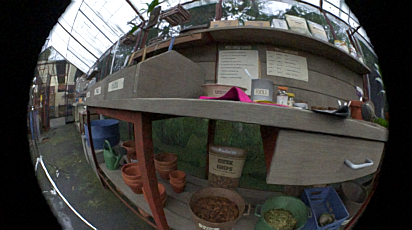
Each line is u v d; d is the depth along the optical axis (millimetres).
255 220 450
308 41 404
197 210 444
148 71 302
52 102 2203
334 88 458
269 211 426
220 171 703
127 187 609
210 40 712
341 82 414
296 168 148
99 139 831
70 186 423
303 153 143
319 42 349
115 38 1464
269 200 439
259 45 644
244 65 701
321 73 493
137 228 470
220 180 708
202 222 345
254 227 400
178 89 457
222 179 705
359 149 77
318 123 121
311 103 562
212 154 730
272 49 612
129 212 594
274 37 520
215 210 446
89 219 283
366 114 103
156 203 342
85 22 679
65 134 1451
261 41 616
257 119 158
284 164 157
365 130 63
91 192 573
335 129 107
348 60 275
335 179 109
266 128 361
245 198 652
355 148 85
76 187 483
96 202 501
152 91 333
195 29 646
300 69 559
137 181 542
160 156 874
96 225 282
